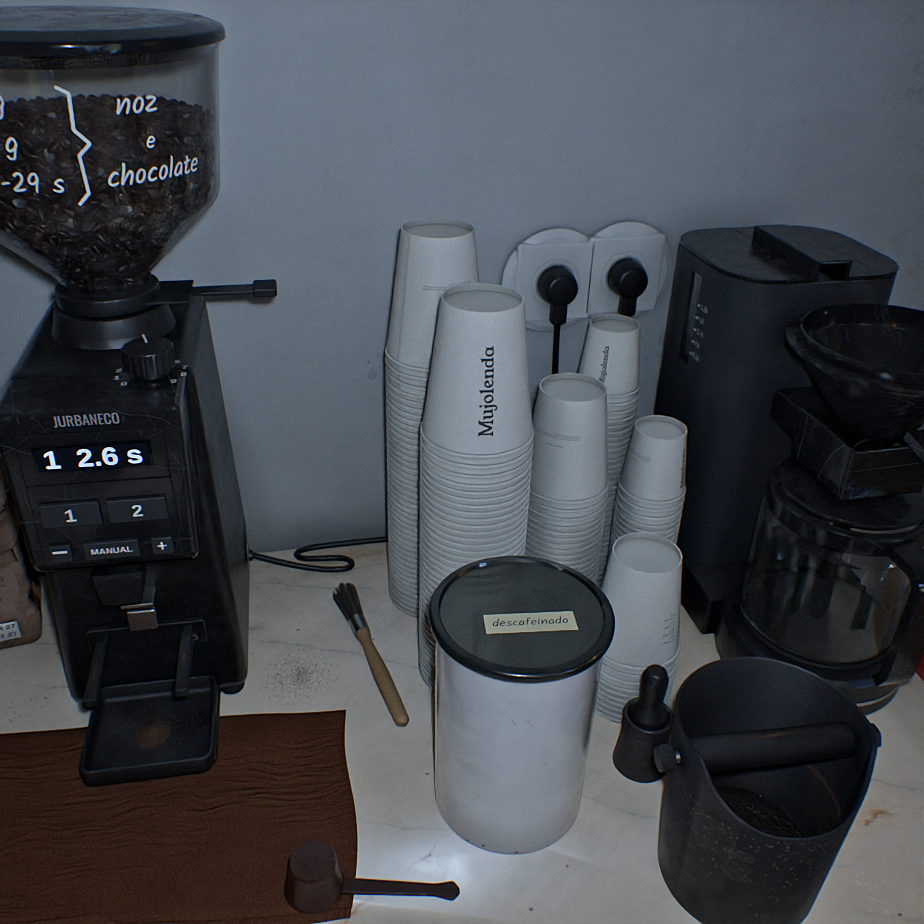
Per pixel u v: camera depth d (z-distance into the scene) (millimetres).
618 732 772
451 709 619
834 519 710
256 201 807
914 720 792
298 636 866
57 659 831
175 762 691
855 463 695
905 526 704
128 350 603
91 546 619
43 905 619
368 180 819
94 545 620
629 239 894
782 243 794
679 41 817
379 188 825
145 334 665
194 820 680
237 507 855
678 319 854
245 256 829
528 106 817
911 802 716
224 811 688
